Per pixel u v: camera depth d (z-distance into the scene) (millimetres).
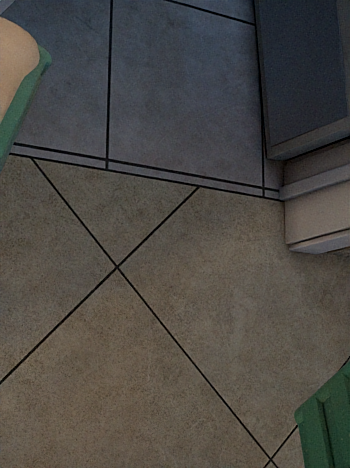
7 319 1498
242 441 1697
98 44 1672
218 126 1784
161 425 1615
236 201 1777
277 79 1801
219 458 1666
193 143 1747
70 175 1601
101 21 1684
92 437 1543
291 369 1782
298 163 1814
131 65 1702
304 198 1788
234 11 1854
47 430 1503
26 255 1534
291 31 1771
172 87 1743
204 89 1781
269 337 1767
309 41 1726
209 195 1747
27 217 1546
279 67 1797
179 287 1680
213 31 1816
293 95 1760
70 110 1621
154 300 1648
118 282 1616
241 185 1790
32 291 1529
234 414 1700
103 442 1552
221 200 1759
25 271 1529
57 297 1551
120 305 1611
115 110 1669
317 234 1746
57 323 1544
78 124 1625
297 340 1801
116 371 1586
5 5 805
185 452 1631
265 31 1837
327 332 1844
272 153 1808
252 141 1822
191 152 1741
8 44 104
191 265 1701
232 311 1732
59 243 1569
